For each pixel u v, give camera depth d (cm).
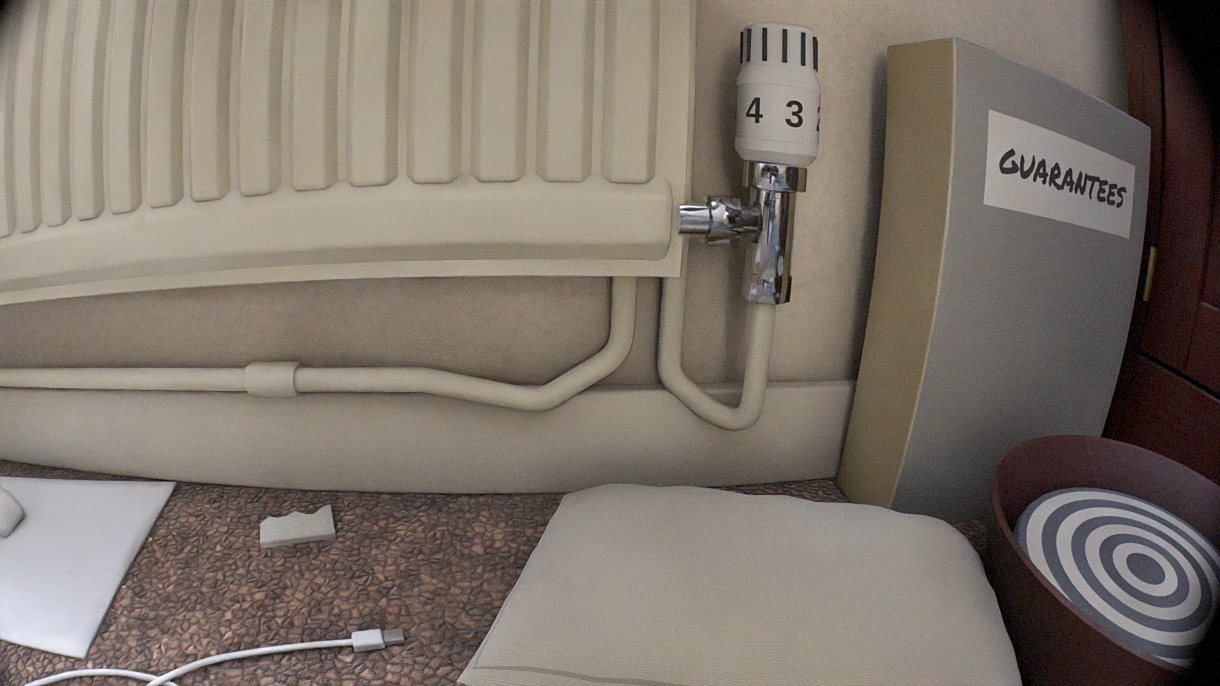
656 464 40.8
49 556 26.7
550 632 21.5
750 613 20.5
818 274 38.8
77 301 34.1
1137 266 31.1
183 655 23.3
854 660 18.6
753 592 21.2
